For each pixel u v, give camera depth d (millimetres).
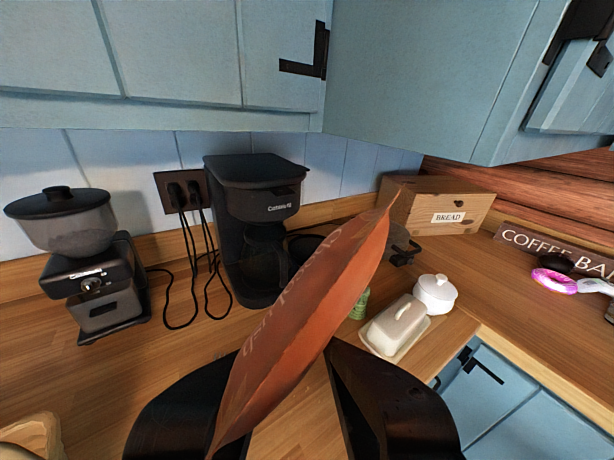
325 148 807
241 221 558
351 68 324
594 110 256
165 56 240
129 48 223
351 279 61
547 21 162
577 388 416
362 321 514
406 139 275
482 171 984
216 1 242
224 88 283
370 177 1023
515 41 178
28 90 203
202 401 58
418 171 1228
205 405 57
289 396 371
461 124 221
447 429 54
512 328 527
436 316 542
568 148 370
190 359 412
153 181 559
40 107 222
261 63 293
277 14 278
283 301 65
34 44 192
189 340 445
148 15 220
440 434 54
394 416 55
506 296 623
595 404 400
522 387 512
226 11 251
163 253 635
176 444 51
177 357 414
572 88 177
